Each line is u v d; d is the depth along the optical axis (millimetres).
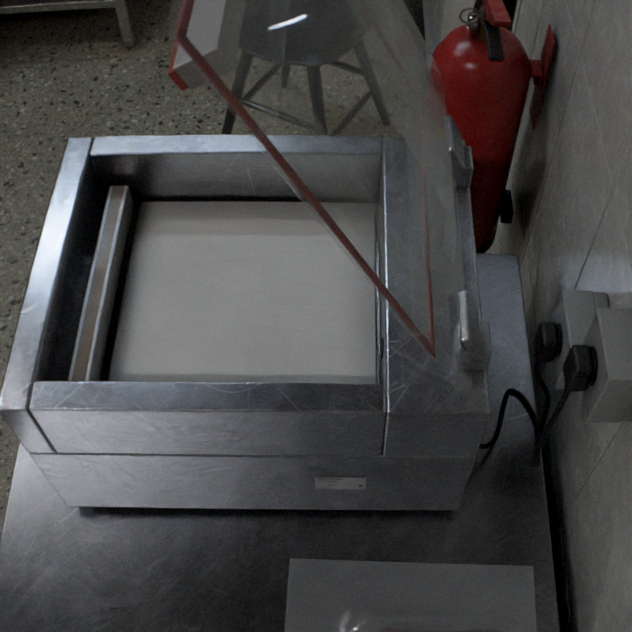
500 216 1480
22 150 2546
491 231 1470
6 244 2359
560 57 1139
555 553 1179
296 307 981
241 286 992
